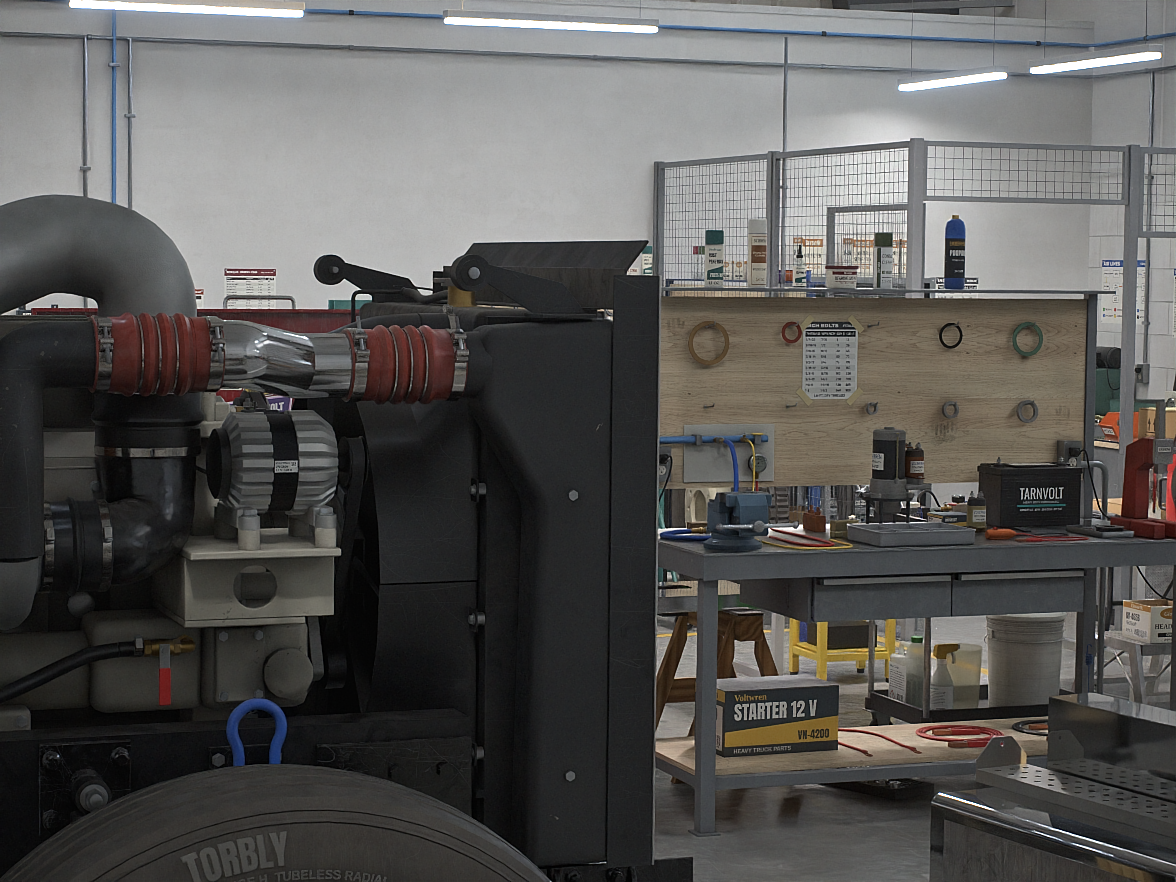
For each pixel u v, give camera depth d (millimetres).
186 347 3804
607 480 4138
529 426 4087
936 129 16307
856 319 9109
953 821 5443
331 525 3997
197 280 14766
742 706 8556
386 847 3381
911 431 9212
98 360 3766
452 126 15223
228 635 4071
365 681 4350
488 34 15262
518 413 4079
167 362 3795
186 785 3430
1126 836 5119
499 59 15295
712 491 13345
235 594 4185
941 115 16313
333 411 4582
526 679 4148
